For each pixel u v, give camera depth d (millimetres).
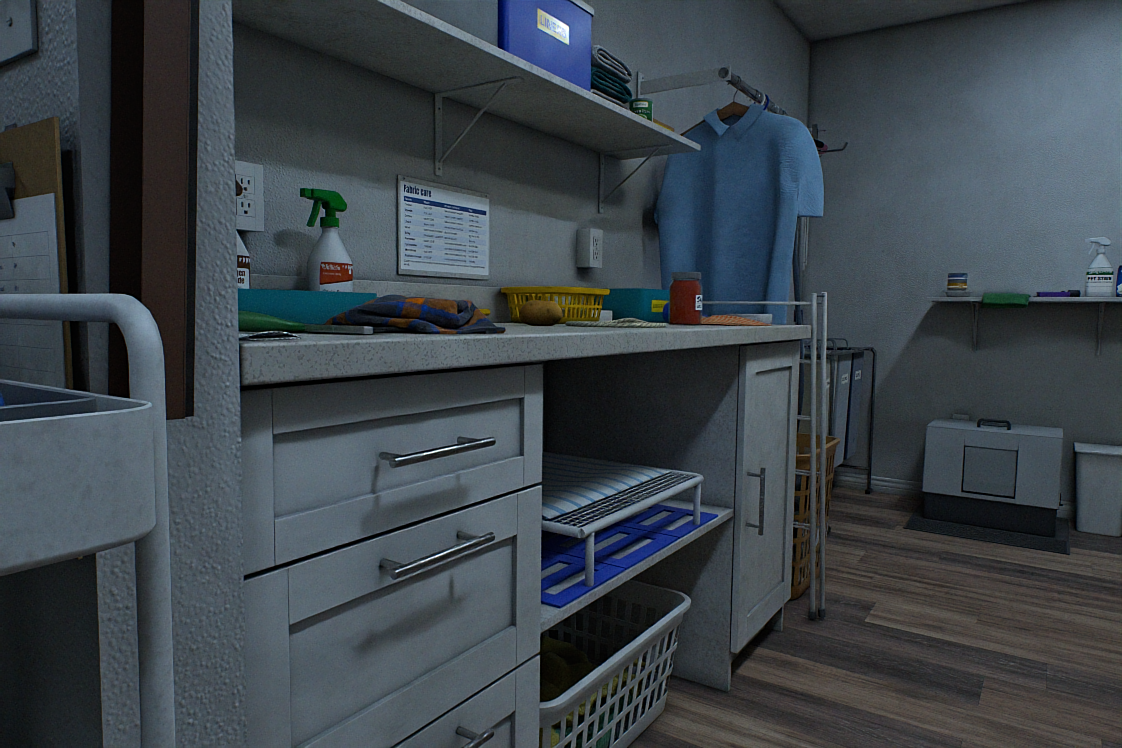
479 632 1000
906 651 2095
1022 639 2183
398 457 792
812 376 2157
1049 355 3515
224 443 636
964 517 3359
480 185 1832
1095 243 3392
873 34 3863
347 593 796
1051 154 3465
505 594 1044
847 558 2889
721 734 1671
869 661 2032
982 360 3671
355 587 805
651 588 1836
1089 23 3358
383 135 1565
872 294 3939
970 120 3641
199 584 624
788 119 2283
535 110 1811
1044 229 3497
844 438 3671
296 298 1212
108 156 546
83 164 533
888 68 3833
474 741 927
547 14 1590
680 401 1884
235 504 647
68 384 535
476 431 972
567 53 1661
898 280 3864
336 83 1458
